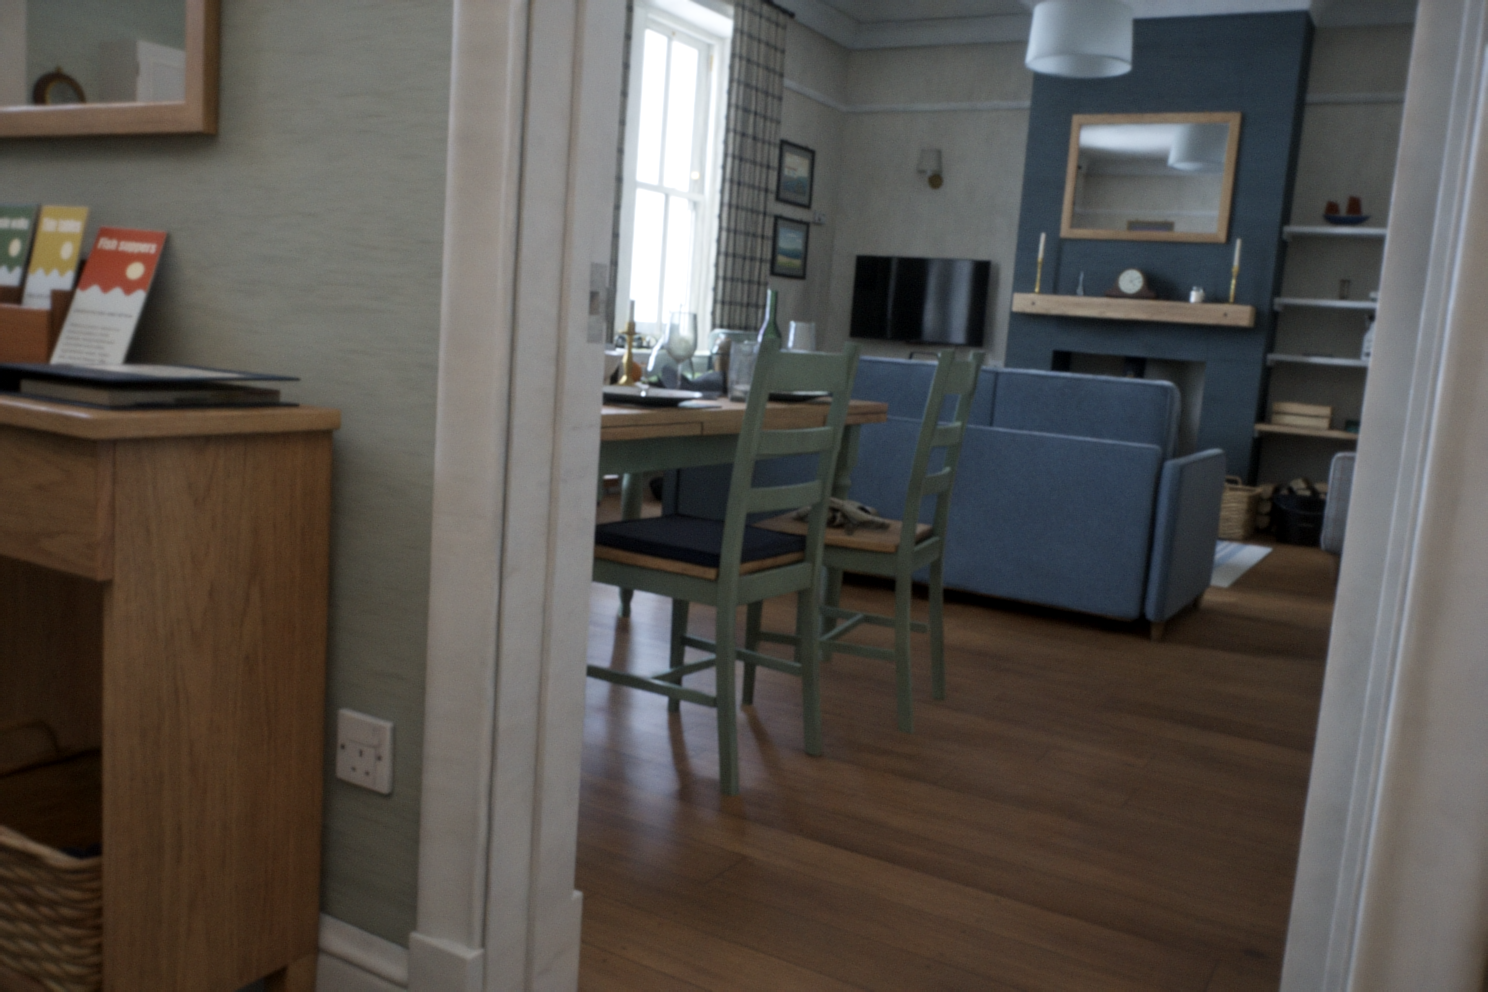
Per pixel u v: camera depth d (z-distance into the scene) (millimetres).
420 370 1384
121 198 1626
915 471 2964
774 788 2608
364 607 1459
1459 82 926
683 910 2035
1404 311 1037
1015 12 7809
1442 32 1007
